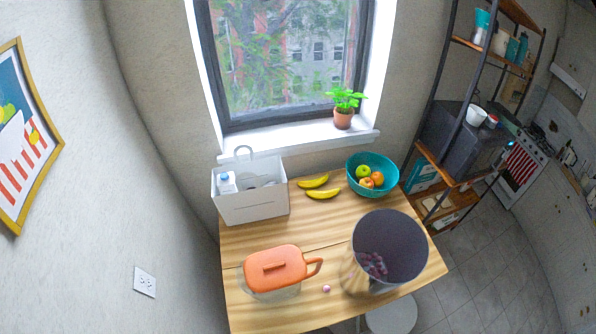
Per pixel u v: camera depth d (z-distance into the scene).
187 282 0.796
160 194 0.757
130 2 0.340
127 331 0.327
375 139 1.071
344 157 1.118
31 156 0.165
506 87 0.917
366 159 1.047
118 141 0.498
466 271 1.337
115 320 0.305
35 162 0.176
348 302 0.670
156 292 0.536
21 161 0.138
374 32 0.738
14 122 0.110
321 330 0.840
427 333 1.073
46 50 0.149
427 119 0.947
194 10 0.538
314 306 0.667
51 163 0.217
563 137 0.966
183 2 0.417
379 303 0.657
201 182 0.994
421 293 1.287
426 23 0.605
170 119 0.707
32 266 0.133
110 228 0.407
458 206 1.207
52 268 0.182
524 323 0.828
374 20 0.702
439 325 1.093
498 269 1.275
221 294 1.213
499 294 1.118
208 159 0.904
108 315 0.290
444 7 0.538
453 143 0.811
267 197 0.806
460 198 1.251
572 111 0.731
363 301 0.668
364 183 0.946
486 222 1.626
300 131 0.996
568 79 0.551
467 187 1.240
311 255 0.800
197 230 1.120
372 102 0.946
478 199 1.234
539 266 1.139
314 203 0.964
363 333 0.926
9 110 0.091
